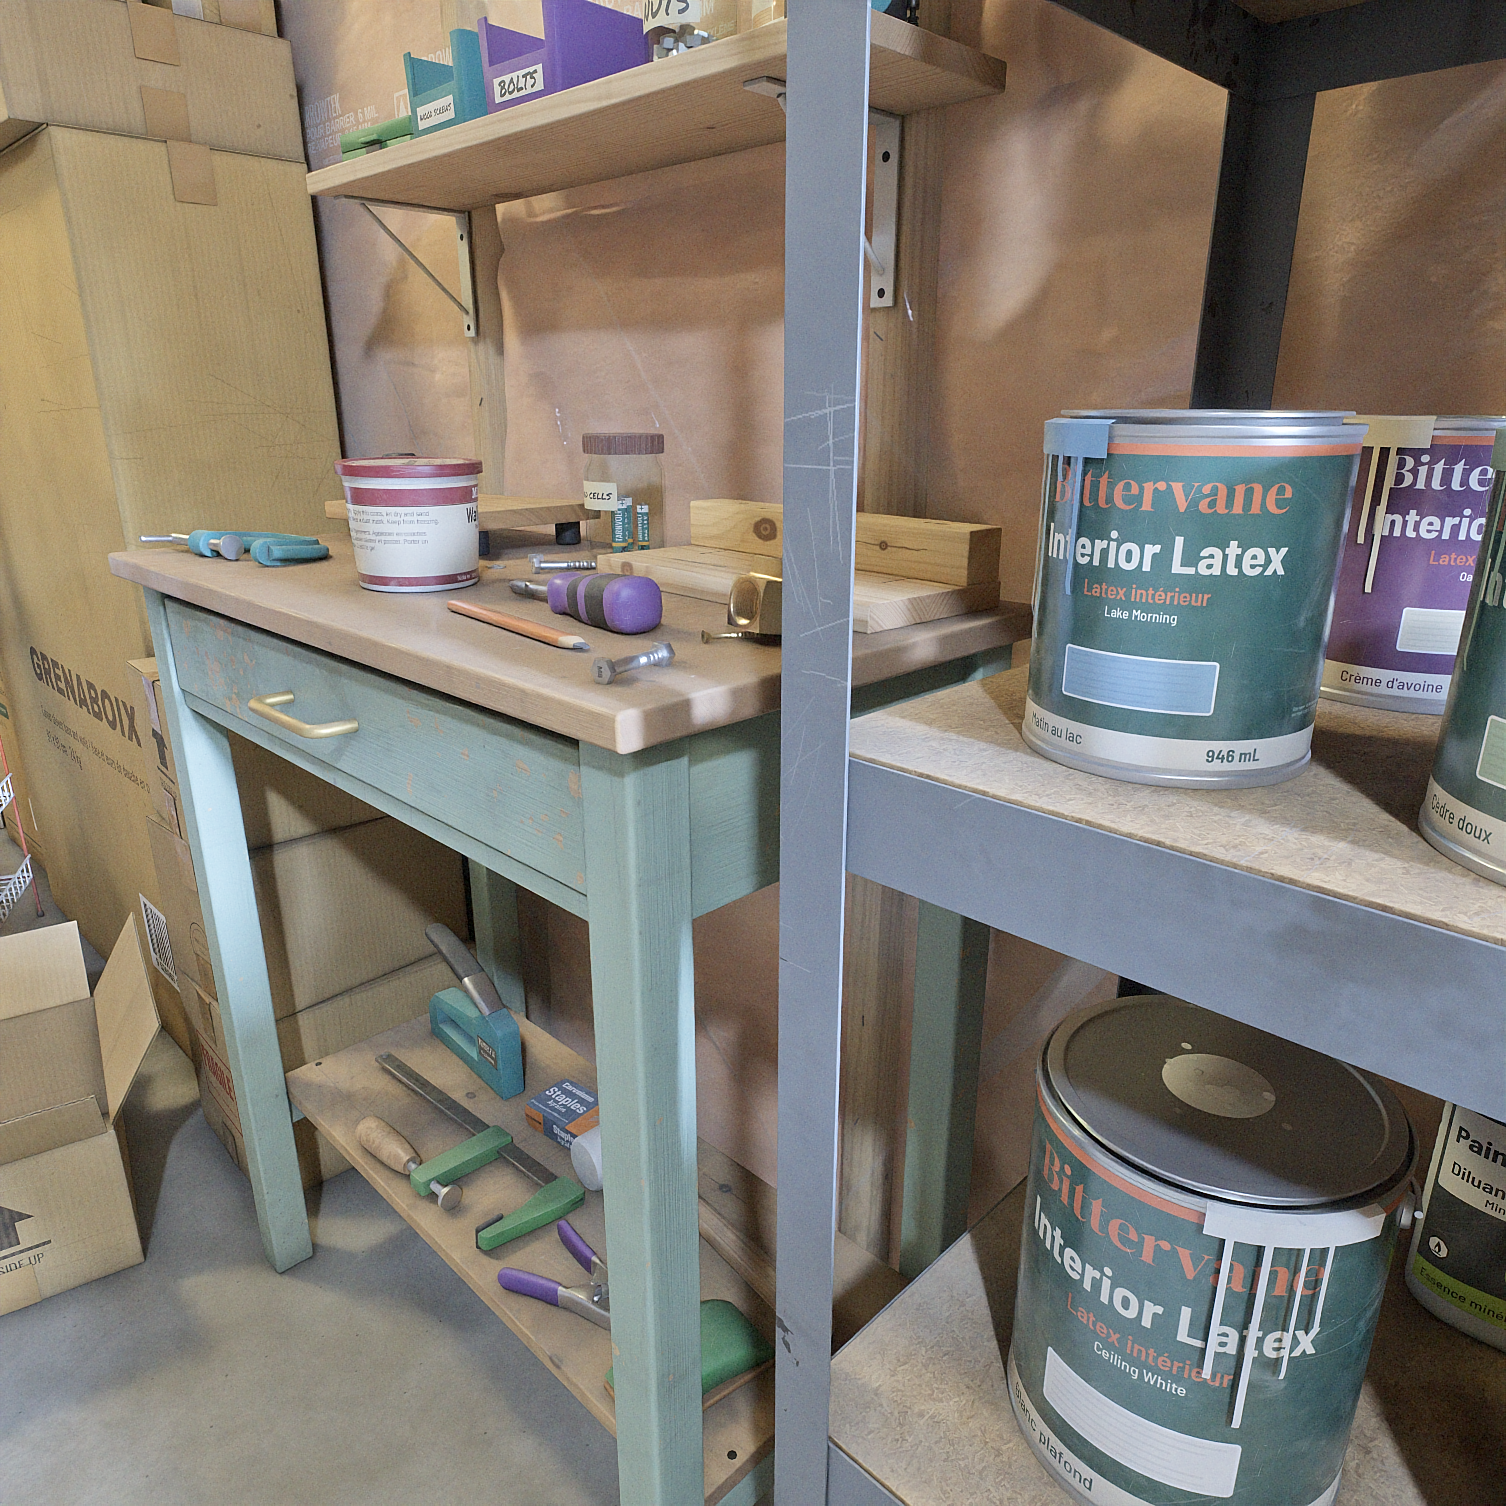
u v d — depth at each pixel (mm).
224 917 1125
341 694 776
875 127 853
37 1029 1470
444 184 1047
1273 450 340
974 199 791
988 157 775
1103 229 718
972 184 790
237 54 1299
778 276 924
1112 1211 448
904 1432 533
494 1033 1178
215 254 1312
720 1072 1233
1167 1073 495
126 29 1214
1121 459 358
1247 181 615
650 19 802
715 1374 830
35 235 1288
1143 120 681
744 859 640
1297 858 320
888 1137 1104
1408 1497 502
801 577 408
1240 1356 437
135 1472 1036
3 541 1773
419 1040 1314
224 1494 1015
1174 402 703
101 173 1212
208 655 959
